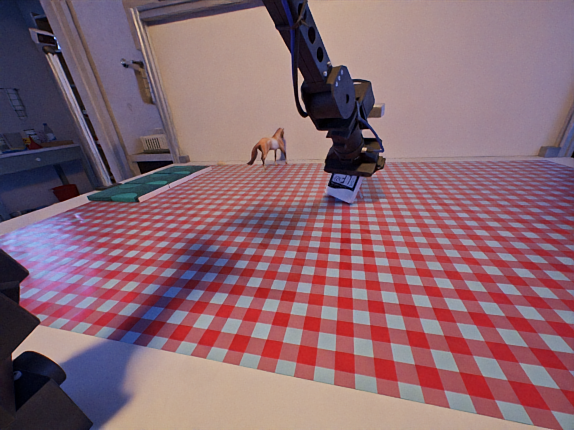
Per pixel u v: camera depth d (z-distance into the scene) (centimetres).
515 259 33.7
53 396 16.0
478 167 77.8
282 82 95.4
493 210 48.4
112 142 127.3
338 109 35.4
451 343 22.9
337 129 40.9
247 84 98.7
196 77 102.1
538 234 39.2
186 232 48.2
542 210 47.0
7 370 15.3
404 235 41.7
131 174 137.7
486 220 44.7
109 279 35.6
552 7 70.0
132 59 136.2
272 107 100.7
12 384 15.0
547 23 71.7
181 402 19.7
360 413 18.2
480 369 20.5
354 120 41.6
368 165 48.6
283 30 27.9
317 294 30.0
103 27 119.1
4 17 218.8
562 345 22.0
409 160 93.4
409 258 35.5
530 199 52.1
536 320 24.6
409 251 37.2
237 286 32.3
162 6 89.4
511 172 70.6
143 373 22.2
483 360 21.2
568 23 70.7
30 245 47.4
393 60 84.2
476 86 82.3
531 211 46.9
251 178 83.5
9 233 53.5
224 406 19.3
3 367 15.1
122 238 47.6
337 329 25.1
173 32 96.0
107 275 36.5
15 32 226.5
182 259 39.3
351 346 23.2
